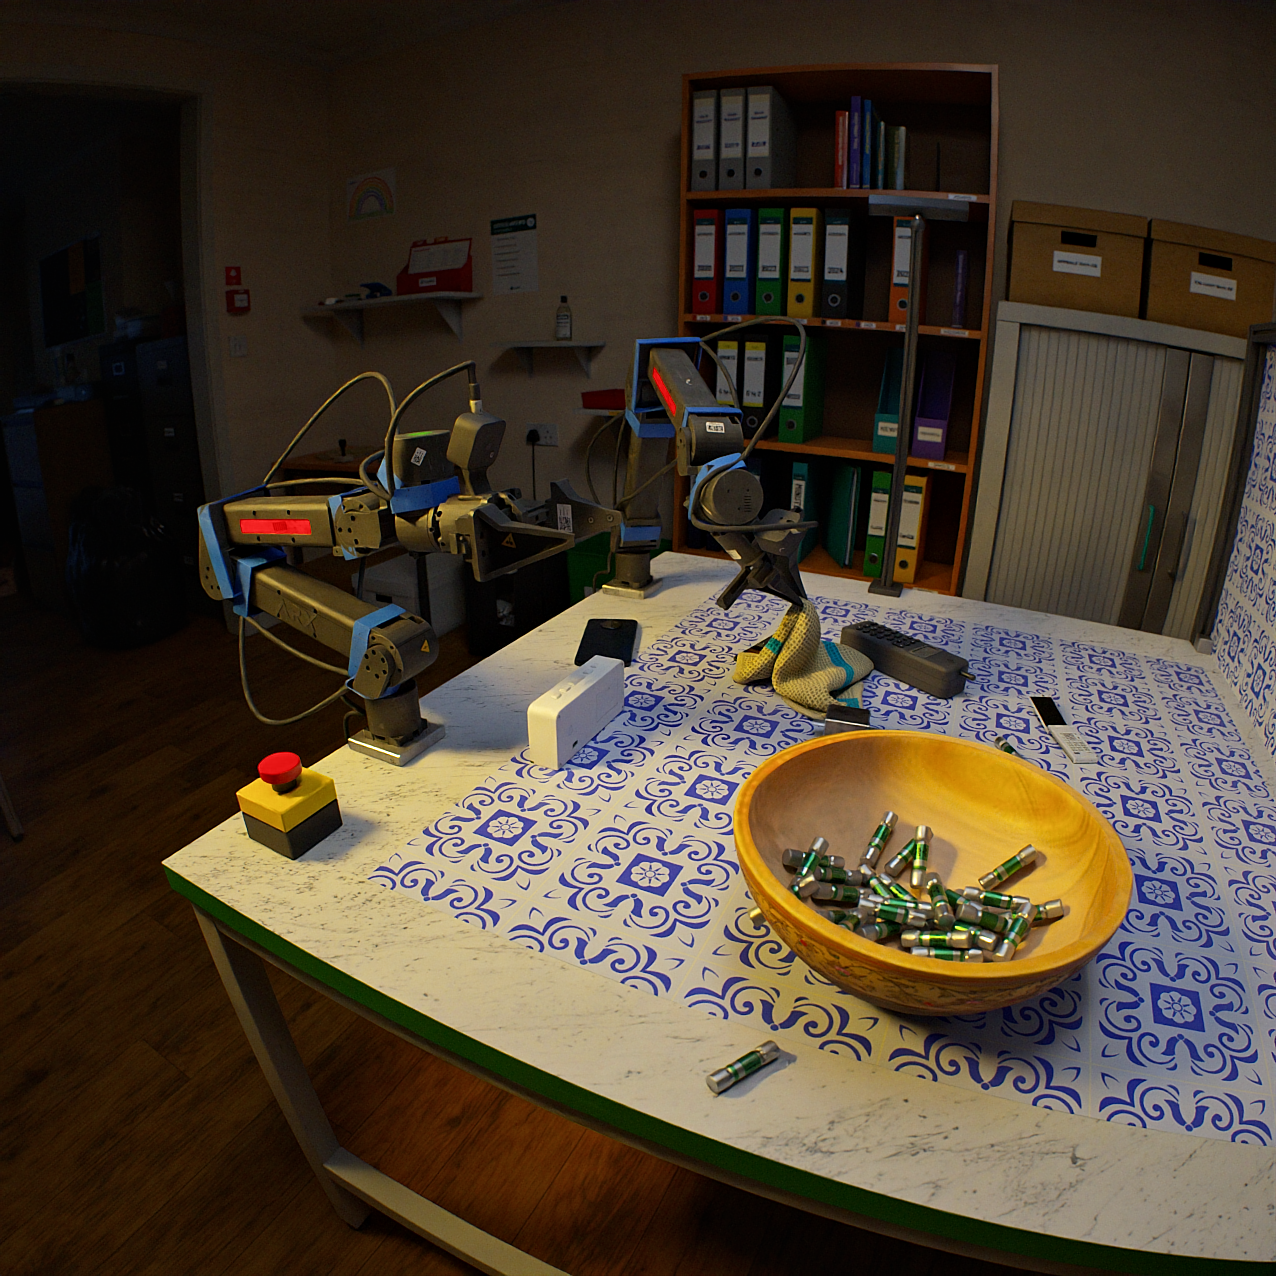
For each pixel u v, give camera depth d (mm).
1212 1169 342
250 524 791
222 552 806
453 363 2939
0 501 3996
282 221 2712
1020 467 1787
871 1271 871
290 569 841
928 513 2319
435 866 652
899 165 1773
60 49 1587
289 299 2869
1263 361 945
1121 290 1521
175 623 3069
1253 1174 329
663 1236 943
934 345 2142
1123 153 1680
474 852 673
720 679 1020
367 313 3028
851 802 652
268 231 2666
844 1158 395
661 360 991
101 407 3165
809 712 922
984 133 1819
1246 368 977
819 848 572
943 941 509
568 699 806
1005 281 1995
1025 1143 390
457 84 2454
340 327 3118
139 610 2900
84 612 2858
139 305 3325
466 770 802
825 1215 416
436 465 674
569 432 2835
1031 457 1765
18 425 2944
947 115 1842
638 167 2328
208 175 2315
